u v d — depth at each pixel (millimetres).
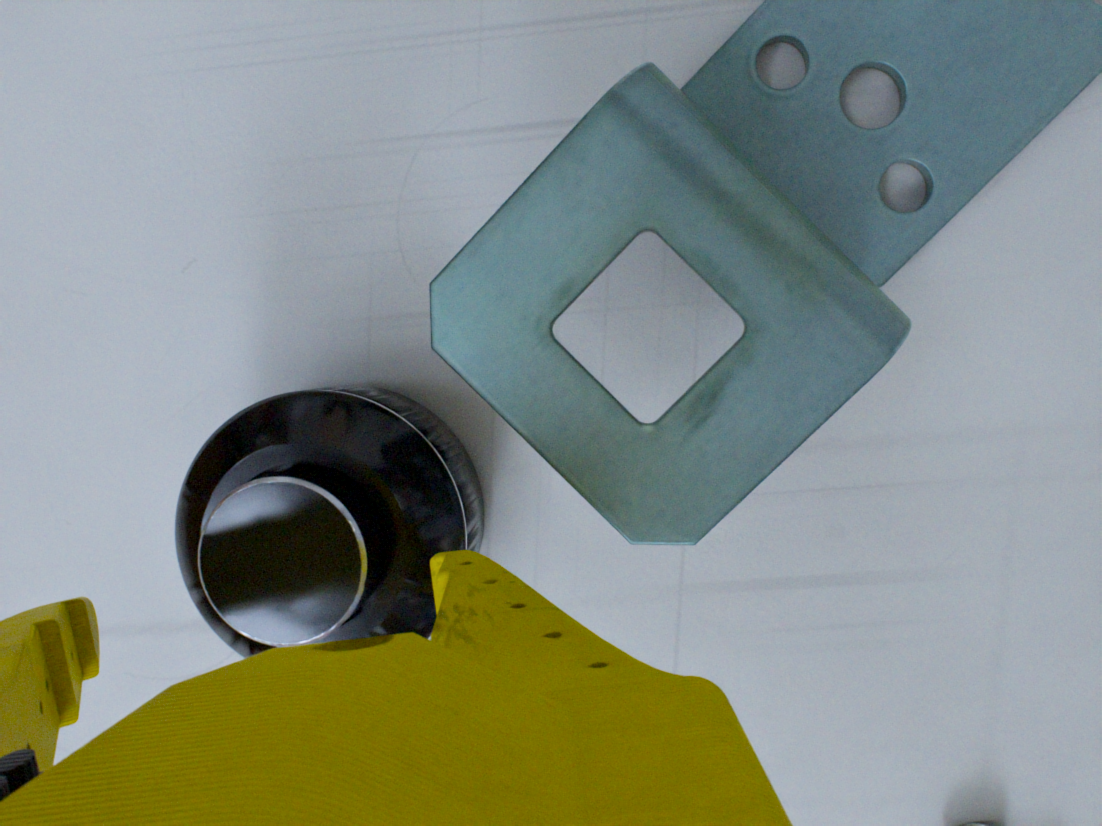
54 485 154
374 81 143
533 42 141
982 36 131
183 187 147
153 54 145
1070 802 146
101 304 150
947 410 142
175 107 146
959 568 144
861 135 134
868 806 149
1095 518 142
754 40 134
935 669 146
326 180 145
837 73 133
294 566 114
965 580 144
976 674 145
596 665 64
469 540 131
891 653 146
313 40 143
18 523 155
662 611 148
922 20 132
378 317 147
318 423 123
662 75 102
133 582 154
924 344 141
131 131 147
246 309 148
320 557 113
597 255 100
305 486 113
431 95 143
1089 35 130
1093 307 139
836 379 99
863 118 139
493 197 144
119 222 148
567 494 147
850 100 138
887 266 135
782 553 146
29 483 154
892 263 135
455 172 144
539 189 100
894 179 139
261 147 146
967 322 140
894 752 148
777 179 135
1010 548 143
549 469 147
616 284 144
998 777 147
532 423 103
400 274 146
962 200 134
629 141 98
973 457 142
